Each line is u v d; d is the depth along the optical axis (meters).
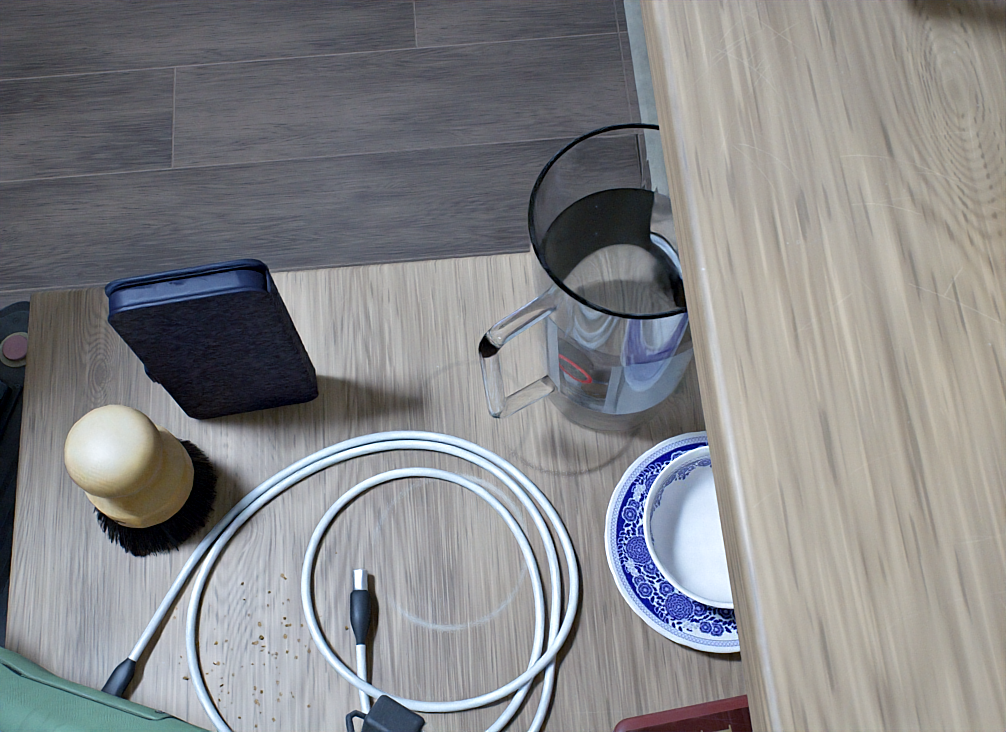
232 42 1.909
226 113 1.859
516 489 0.710
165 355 0.635
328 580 0.698
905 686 0.236
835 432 0.256
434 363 0.748
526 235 1.771
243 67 1.891
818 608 0.242
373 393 0.741
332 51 1.900
